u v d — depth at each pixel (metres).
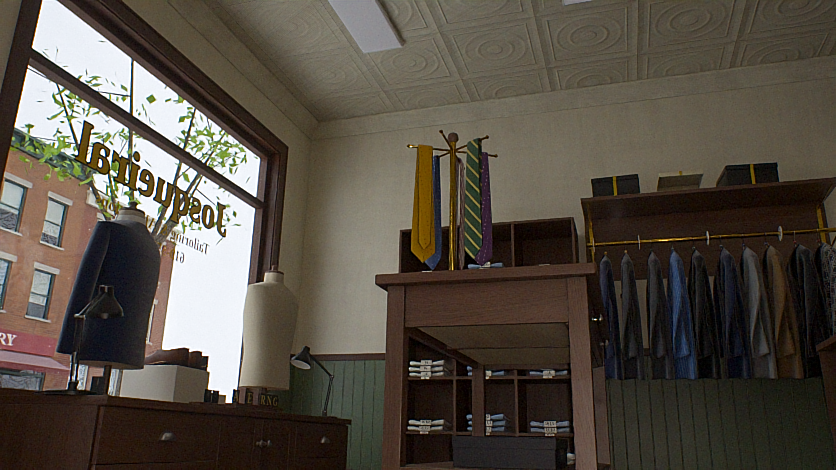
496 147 5.105
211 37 4.264
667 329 3.846
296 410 4.958
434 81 4.892
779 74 4.585
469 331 2.154
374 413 4.774
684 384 4.228
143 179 3.732
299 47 4.511
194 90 4.184
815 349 3.605
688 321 3.828
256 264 4.793
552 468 1.893
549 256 4.725
